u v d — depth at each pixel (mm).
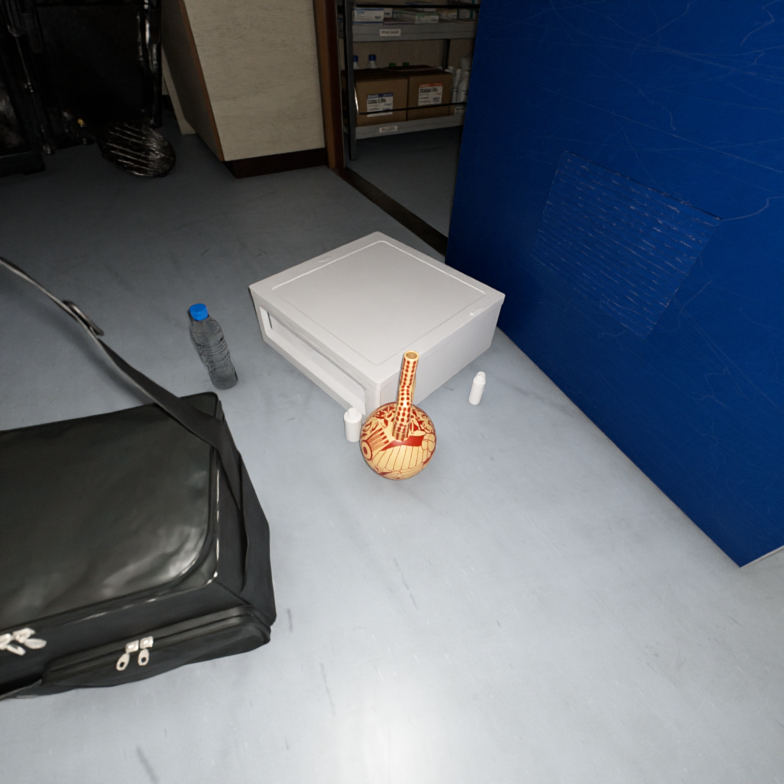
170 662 506
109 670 457
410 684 584
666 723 566
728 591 691
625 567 712
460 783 516
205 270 1330
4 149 1669
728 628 652
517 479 828
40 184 1747
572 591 681
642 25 606
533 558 717
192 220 1576
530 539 741
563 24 717
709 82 552
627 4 617
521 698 578
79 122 1768
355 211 1685
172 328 1119
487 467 846
